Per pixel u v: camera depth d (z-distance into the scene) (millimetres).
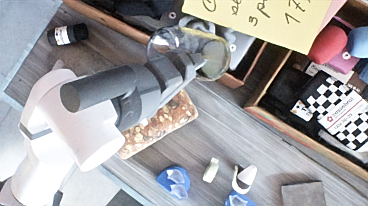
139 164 1044
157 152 1035
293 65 871
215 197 1007
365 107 804
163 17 879
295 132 830
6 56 1824
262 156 984
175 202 1026
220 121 1004
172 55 535
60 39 1040
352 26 839
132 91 454
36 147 489
